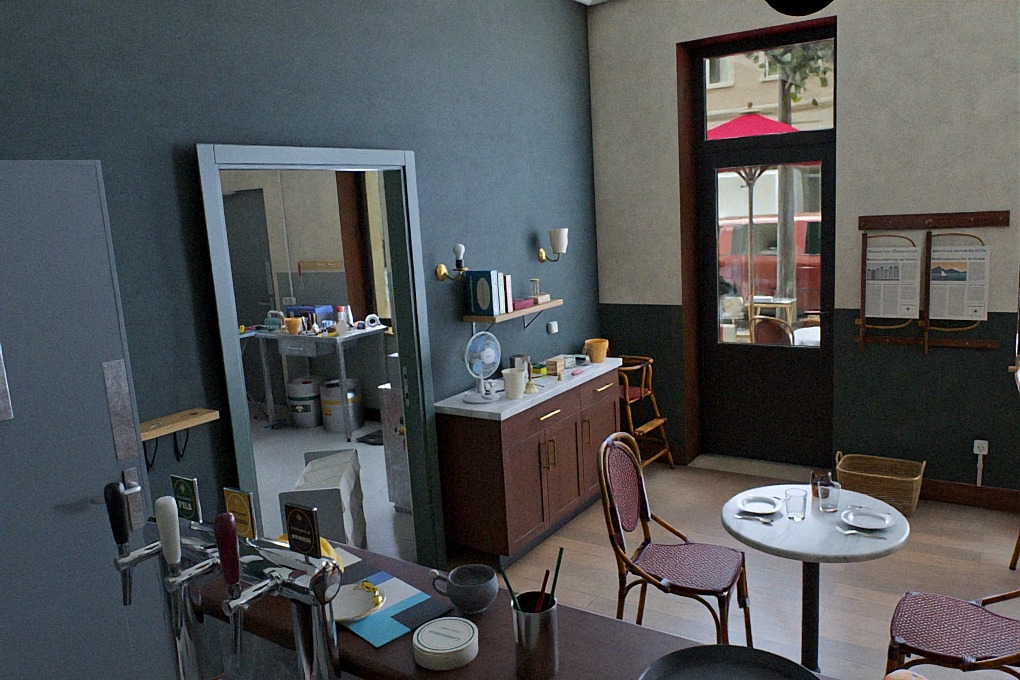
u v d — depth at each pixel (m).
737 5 4.568
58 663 2.273
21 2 2.266
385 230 6.455
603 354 4.683
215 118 2.832
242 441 2.924
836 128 4.390
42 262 2.169
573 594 3.654
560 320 5.007
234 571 1.114
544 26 4.677
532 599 1.219
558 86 4.847
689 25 4.748
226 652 1.599
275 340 7.567
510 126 4.426
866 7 4.194
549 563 3.985
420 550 4.010
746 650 1.186
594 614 1.354
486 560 4.063
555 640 1.178
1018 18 3.827
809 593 2.627
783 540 2.435
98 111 2.474
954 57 4.009
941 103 4.080
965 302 4.143
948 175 4.122
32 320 2.161
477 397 3.916
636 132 5.067
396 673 1.219
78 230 2.234
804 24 4.466
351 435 6.358
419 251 3.722
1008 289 4.062
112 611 2.381
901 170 4.244
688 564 2.916
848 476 4.353
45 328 2.187
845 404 4.637
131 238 2.588
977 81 3.972
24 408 2.162
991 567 3.643
